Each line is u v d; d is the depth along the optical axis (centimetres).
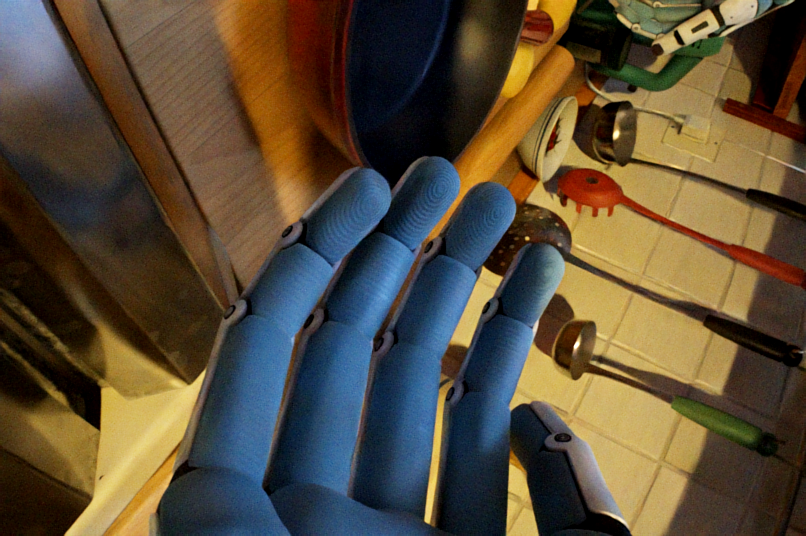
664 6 48.1
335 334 12.7
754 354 57.2
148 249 11.8
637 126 80.4
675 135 78.5
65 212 9.6
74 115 9.0
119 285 11.4
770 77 83.7
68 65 8.5
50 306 11.1
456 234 15.0
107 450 13.8
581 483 11.7
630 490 50.4
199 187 26.6
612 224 69.8
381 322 13.7
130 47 20.2
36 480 11.1
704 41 62.2
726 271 64.1
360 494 11.5
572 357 55.6
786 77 73.9
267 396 10.1
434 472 41.3
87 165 9.6
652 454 52.2
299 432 10.9
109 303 11.5
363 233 12.0
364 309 13.2
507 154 55.4
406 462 12.0
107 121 9.6
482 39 38.7
